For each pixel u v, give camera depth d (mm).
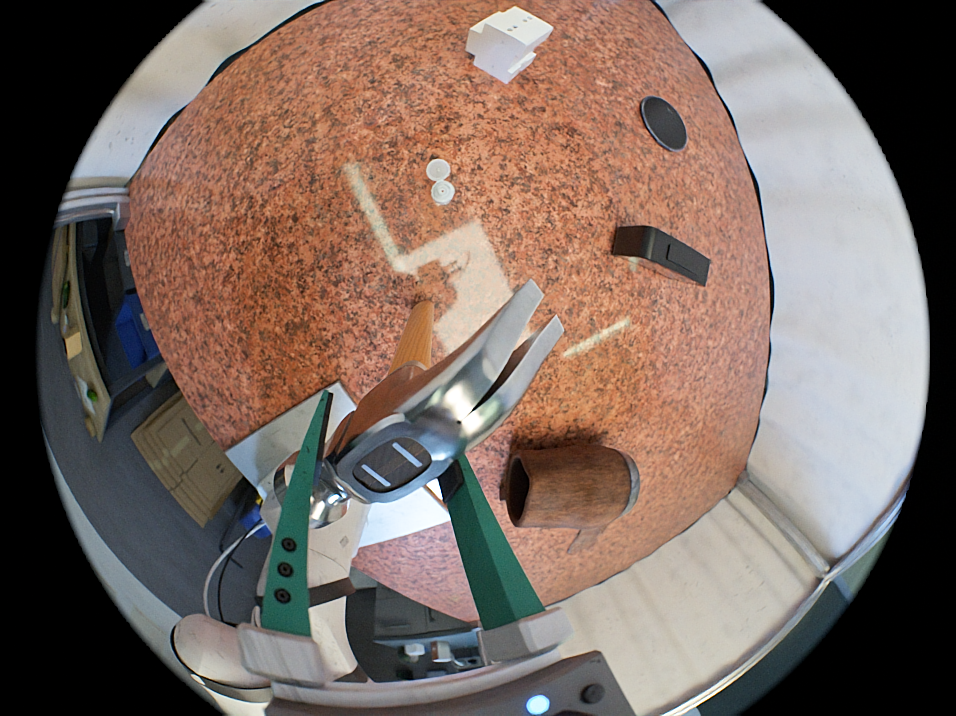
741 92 185
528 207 292
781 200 271
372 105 220
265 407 317
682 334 386
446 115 240
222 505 1008
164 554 396
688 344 396
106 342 459
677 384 420
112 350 508
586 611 620
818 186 157
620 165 285
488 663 515
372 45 181
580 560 583
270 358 298
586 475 311
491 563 64
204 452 989
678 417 450
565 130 263
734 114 248
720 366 433
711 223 330
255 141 200
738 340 423
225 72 122
